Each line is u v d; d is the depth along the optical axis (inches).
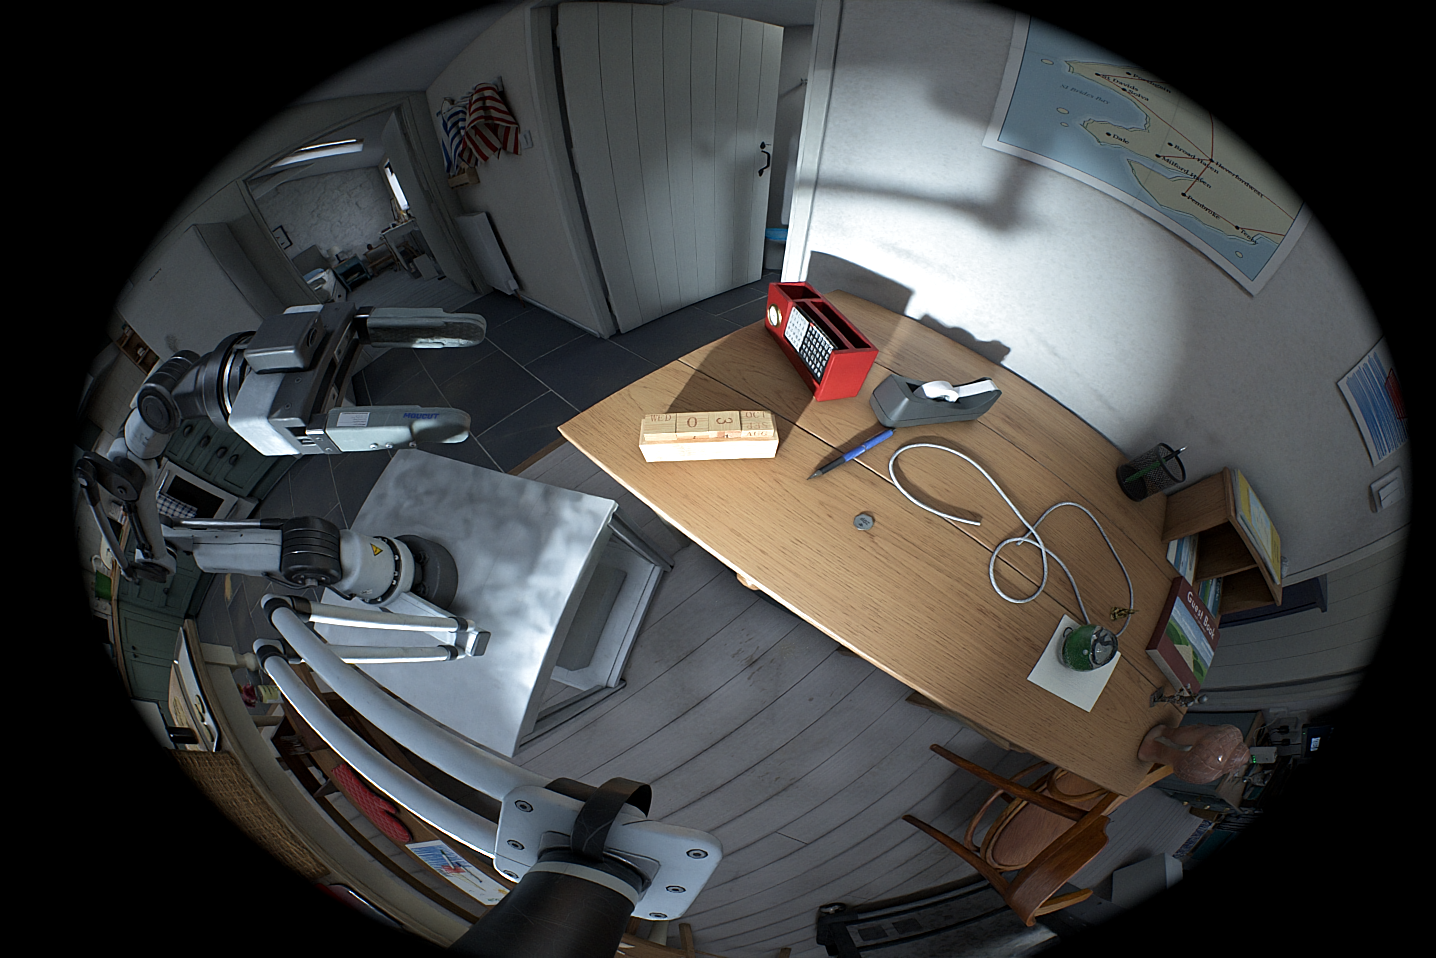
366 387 57.80
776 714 33.16
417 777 17.60
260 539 6.76
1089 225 8.47
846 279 23.09
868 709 33.29
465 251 59.03
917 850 20.02
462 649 12.05
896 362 19.45
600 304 54.14
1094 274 10.80
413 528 18.25
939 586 13.13
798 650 37.11
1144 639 11.03
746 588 40.66
